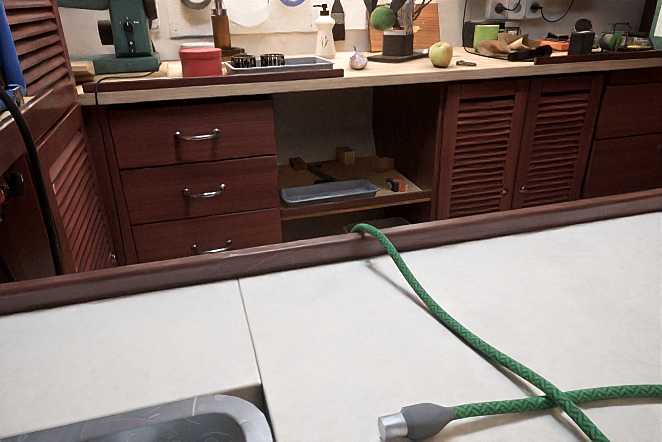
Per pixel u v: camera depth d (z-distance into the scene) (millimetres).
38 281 316
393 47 1614
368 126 2038
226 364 265
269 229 1467
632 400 236
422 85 1563
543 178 1682
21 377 259
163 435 232
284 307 312
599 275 341
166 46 1725
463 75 1415
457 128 1514
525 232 404
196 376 257
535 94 1536
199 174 1340
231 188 1382
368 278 343
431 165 1577
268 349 276
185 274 336
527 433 220
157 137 1270
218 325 297
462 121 1507
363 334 286
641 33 1684
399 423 213
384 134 1926
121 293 328
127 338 287
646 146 1748
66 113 1031
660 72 1633
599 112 1678
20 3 809
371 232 352
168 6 1664
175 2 1665
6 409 238
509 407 226
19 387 252
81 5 1328
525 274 344
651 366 258
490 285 332
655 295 317
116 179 1286
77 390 249
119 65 1363
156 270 329
